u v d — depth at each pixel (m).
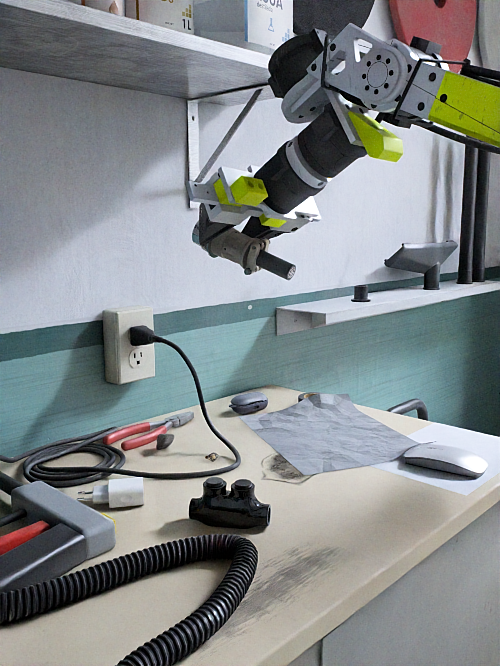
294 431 1.031
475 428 2.135
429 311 1.804
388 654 0.680
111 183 0.999
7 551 0.637
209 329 1.190
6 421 0.919
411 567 0.668
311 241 1.380
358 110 0.621
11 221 0.890
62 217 0.946
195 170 1.113
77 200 0.960
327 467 0.879
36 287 0.929
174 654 0.484
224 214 0.661
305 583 0.602
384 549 0.663
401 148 0.604
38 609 0.549
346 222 1.465
